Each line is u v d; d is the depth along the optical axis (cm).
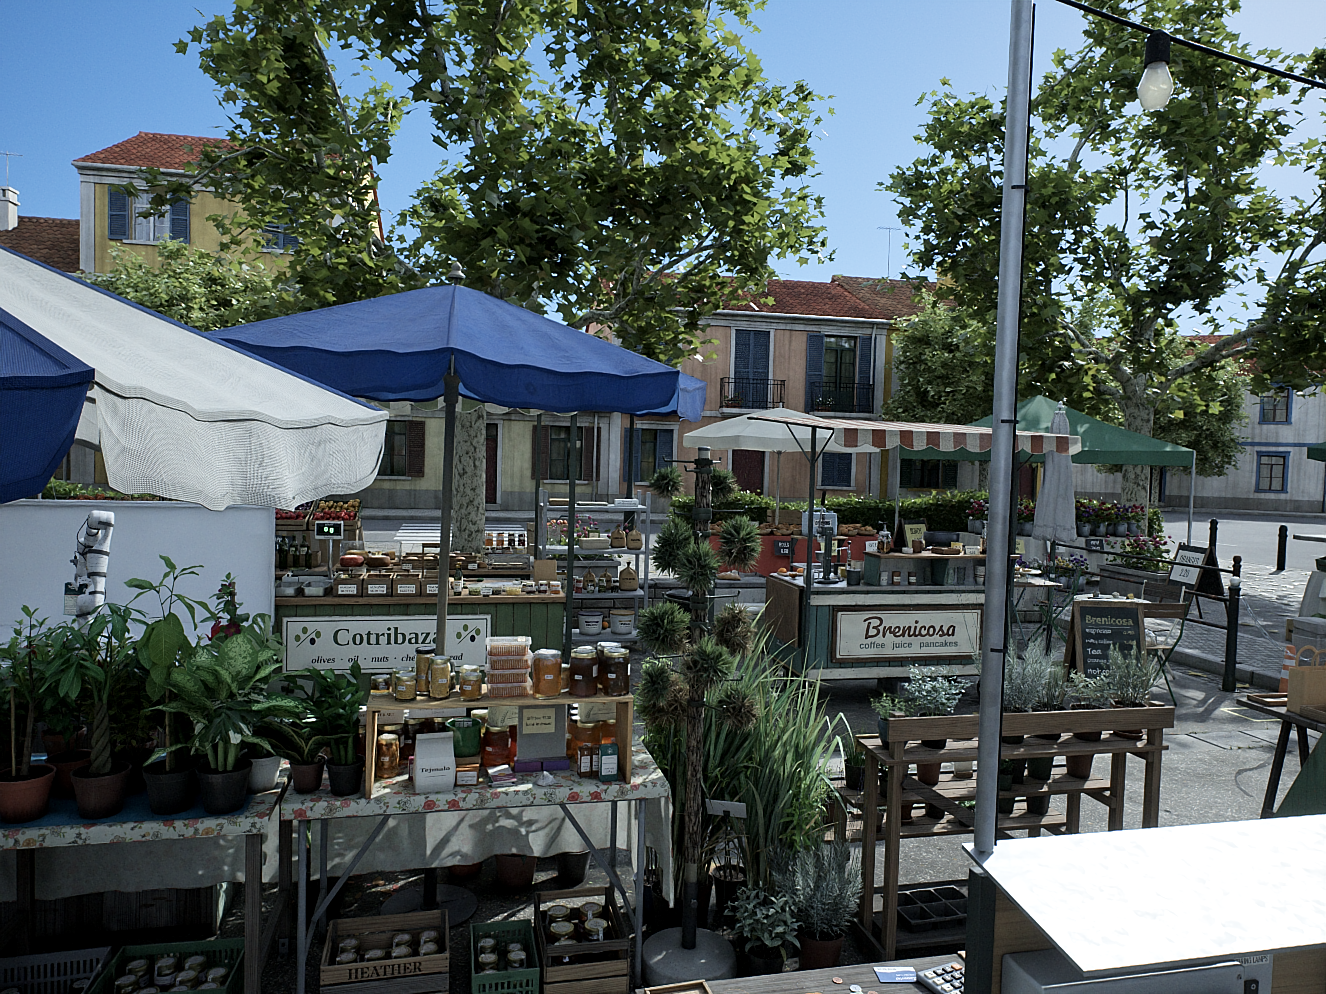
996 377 117.5
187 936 336.2
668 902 310.0
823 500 673.2
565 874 384.7
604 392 277.1
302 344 257.6
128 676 275.3
